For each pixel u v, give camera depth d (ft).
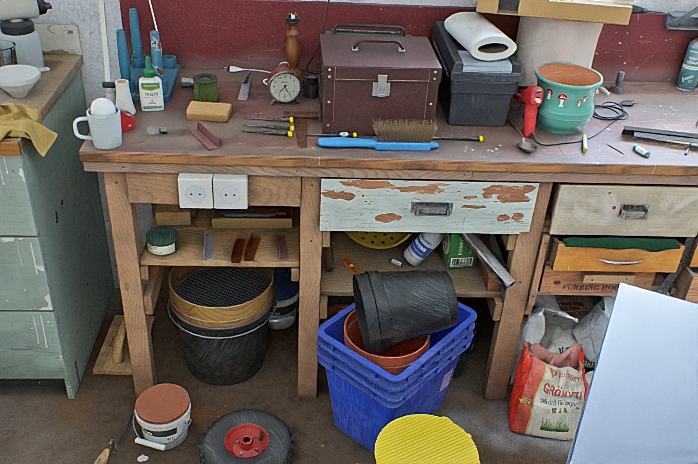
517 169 6.331
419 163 6.256
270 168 6.238
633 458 3.628
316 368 7.604
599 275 7.012
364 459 7.211
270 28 7.499
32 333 7.108
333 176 6.307
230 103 6.992
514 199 6.541
